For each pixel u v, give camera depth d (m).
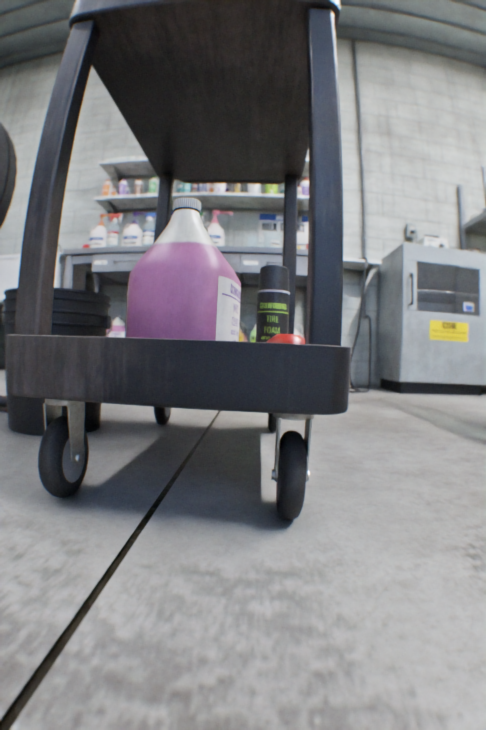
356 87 2.803
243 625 0.269
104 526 0.430
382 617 0.274
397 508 0.522
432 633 0.243
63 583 0.299
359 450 0.882
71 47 0.425
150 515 0.487
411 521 0.473
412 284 2.266
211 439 0.953
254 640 0.250
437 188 2.811
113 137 2.898
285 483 0.442
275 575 0.349
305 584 0.333
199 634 0.254
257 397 0.417
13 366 0.428
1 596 0.257
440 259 2.299
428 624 0.256
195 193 2.617
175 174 1.052
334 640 0.248
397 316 2.422
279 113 0.724
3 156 0.902
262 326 0.732
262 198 2.652
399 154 2.814
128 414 1.239
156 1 0.405
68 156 0.458
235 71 0.586
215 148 0.894
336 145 0.418
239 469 0.712
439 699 0.172
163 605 0.289
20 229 2.955
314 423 1.237
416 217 2.829
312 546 0.413
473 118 2.766
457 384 2.370
